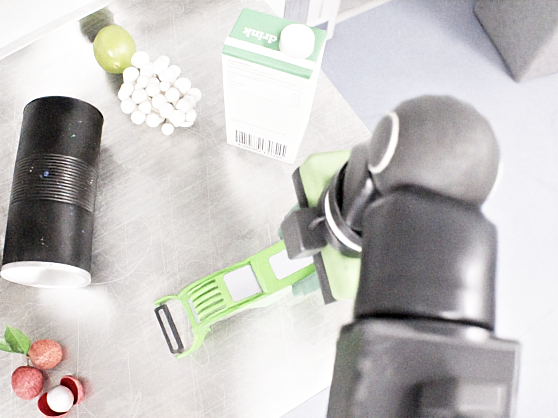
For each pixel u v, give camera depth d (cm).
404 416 20.0
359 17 187.6
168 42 70.4
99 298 57.8
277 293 51.7
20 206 50.9
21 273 51.3
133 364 55.6
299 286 48.7
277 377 56.3
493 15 180.8
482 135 25.2
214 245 61.0
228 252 60.8
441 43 186.4
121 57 63.5
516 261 158.7
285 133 58.4
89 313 57.1
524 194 167.2
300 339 57.9
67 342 55.8
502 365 20.9
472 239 23.5
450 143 24.8
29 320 56.2
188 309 55.5
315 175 38.9
